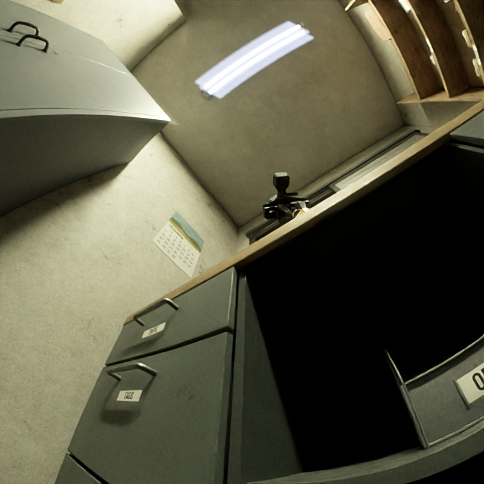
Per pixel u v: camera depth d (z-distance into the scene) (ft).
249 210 7.510
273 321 1.367
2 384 0.679
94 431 0.813
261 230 6.511
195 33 4.350
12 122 0.695
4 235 1.213
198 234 4.893
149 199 3.840
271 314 1.405
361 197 1.187
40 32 0.956
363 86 4.937
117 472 0.501
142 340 1.442
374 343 1.939
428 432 0.315
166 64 4.876
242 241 6.799
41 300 1.350
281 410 0.817
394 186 1.127
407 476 0.196
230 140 6.230
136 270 2.694
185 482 0.399
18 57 0.705
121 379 1.159
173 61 4.835
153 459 0.524
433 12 1.478
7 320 0.972
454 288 1.491
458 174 0.911
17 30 0.661
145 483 0.426
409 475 0.195
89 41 1.923
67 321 1.494
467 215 0.983
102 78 1.857
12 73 0.661
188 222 4.770
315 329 1.918
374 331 1.986
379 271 1.504
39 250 1.535
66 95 1.176
